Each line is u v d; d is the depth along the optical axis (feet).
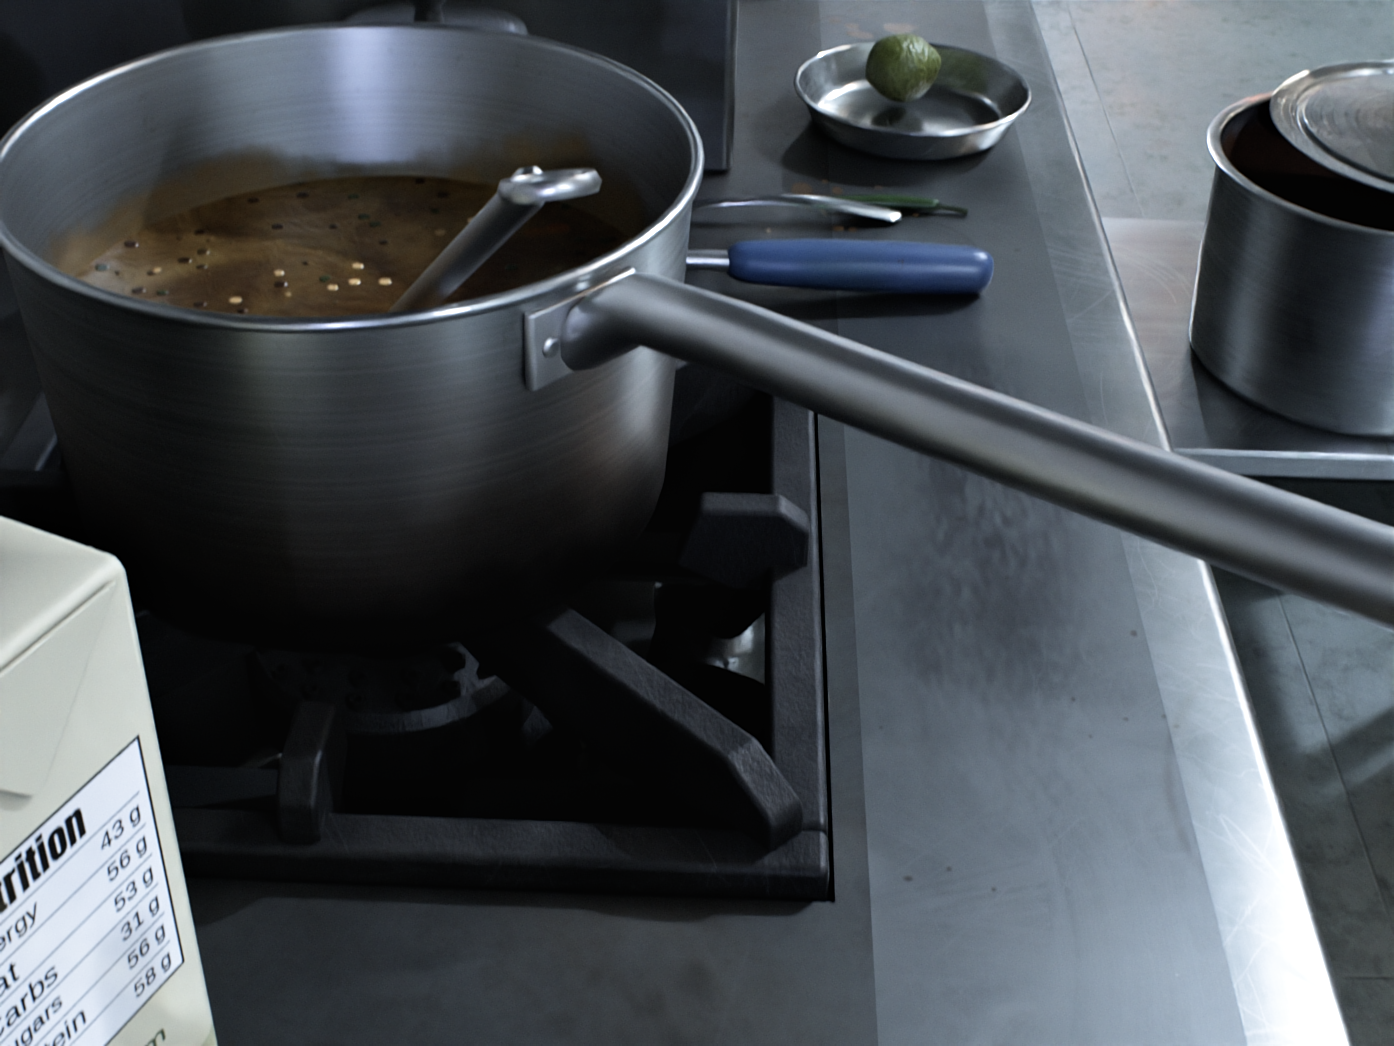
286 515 1.755
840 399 1.489
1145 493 1.314
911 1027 1.664
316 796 1.765
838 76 3.332
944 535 2.268
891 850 1.840
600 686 1.899
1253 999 1.696
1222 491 1.286
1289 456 6.661
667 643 4.745
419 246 2.127
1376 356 6.509
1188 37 10.929
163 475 1.764
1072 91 10.222
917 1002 1.687
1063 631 2.123
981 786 1.916
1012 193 3.035
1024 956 1.733
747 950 1.733
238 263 2.086
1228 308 6.813
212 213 2.183
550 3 2.909
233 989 1.680
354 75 2.201
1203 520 1.284
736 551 2.146
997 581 2.196
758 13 3.658
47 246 1.987
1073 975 1.716
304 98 2.201
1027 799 1.902
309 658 2.168
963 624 2.130
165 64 2.096
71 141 2.015
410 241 2.137
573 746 2.306
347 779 2.162
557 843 1.792
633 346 1.687
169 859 1.232
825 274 2.693
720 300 1.592
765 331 1.546
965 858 1.833
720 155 3.046
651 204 2.090
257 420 1.688
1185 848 1.850
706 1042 1.646
